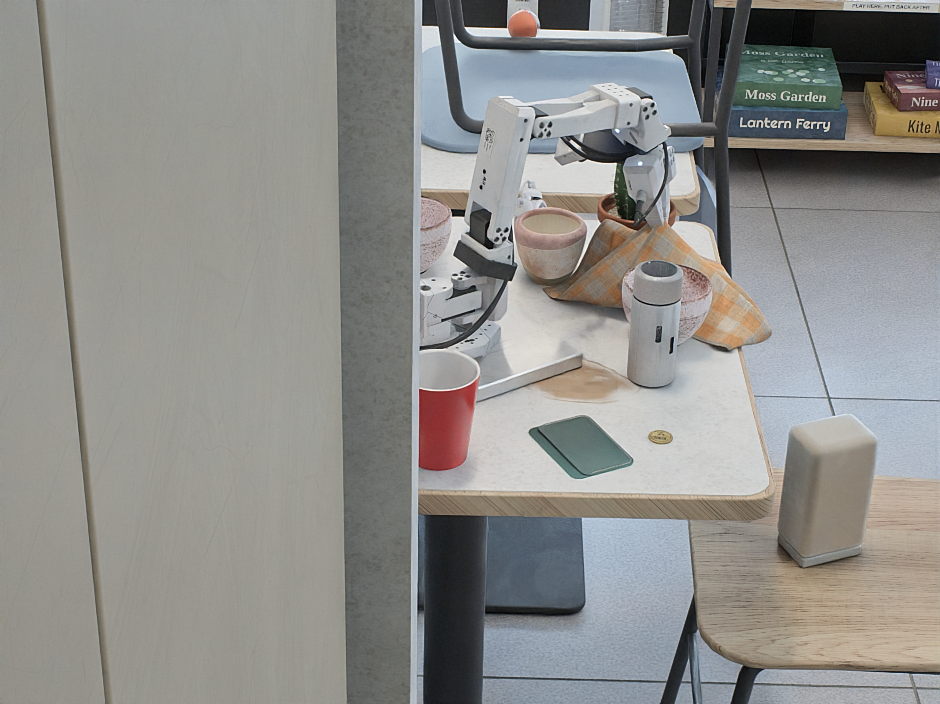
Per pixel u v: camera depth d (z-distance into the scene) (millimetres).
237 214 513
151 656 392
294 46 656
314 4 729
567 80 2650
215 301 474
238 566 535
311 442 765
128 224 354
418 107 953
